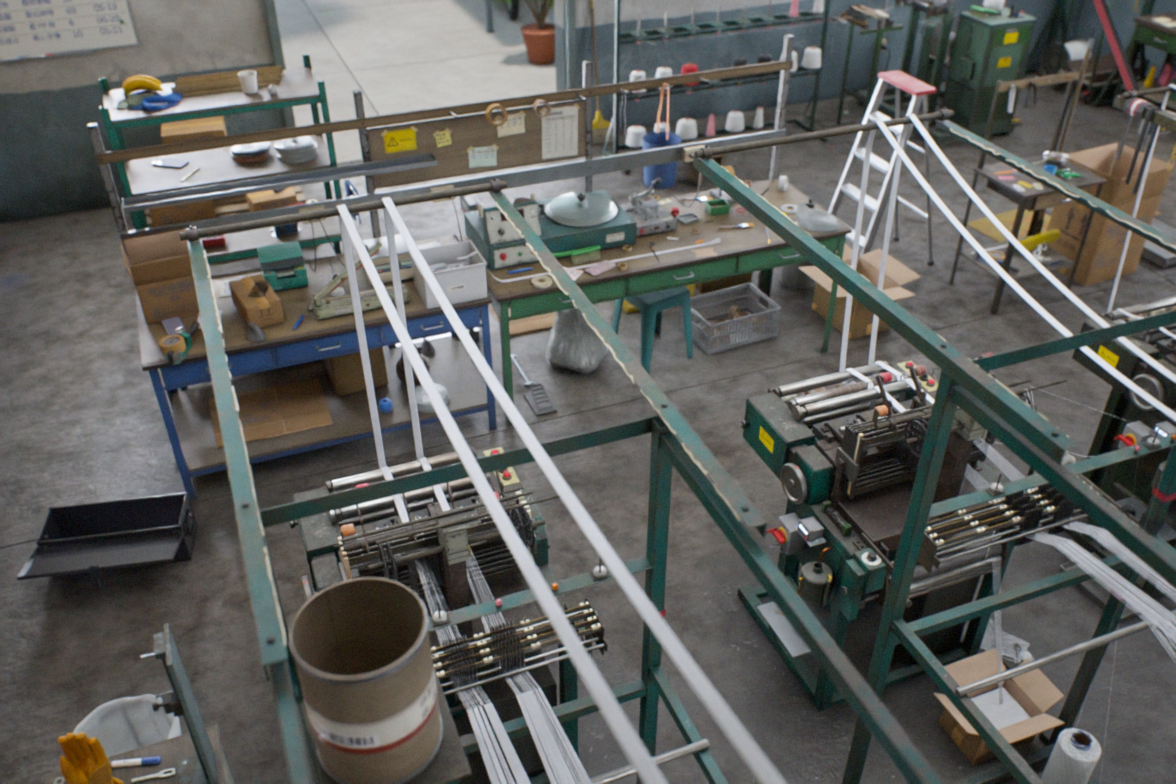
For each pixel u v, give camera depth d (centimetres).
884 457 380.6
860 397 386.5
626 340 615.1
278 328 475.6
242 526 196.6
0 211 745.3
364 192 790.6
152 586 452.4
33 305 652.9
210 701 401.8
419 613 199.1
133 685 408.4
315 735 199.9
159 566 462.4
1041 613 436.6
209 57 739.5
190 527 470.2
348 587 201.6
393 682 186.0
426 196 312.3
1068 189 315.5
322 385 546.7
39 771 376.7
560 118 542.1
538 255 286.4
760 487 504.5
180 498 472.9
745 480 508.9
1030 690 381.5
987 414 231.8
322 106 497.5
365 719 188.5
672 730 389.7
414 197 311.2
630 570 252.7
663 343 612.1
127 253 498.3
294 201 711.9
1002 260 634.6
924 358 597.3
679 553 467.3
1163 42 862.1
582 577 250.9
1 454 529.1
